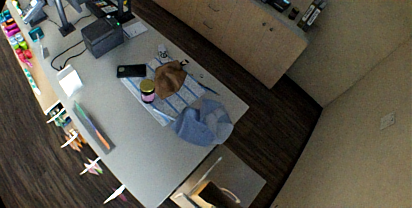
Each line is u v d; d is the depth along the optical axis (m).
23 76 1.654
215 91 1.033
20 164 1.273
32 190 1.215
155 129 0.864
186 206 1.090
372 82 1.404
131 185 0.727
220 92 1.038
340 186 0.953
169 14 2.605
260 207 1.671
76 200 1.314
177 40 2.392
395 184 0.585
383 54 1.382
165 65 0.979
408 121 0.729
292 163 1.937
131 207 1.430
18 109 1.484
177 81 0.956
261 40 1.904
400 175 0.590
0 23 1.100
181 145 0.858
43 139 1.451
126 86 0.925
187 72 1.044
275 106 2.258
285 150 2.015
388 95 1.042
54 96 0.977
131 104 0.891
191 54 2.332
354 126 1.286
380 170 0.721
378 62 1.463
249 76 2.379
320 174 1.281
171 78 0.951
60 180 1.345
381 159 0.764
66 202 1.274
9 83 1.568
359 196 0.739
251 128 2.046
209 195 1.153
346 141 1.260
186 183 1.157
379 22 1.252
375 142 0.905
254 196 1.207
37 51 0.883
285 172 1.894
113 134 0.805
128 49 1.035
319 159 1.472
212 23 2.177
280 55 1.867
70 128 1.264
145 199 0.715
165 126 0.882
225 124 0.954
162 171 0.786
